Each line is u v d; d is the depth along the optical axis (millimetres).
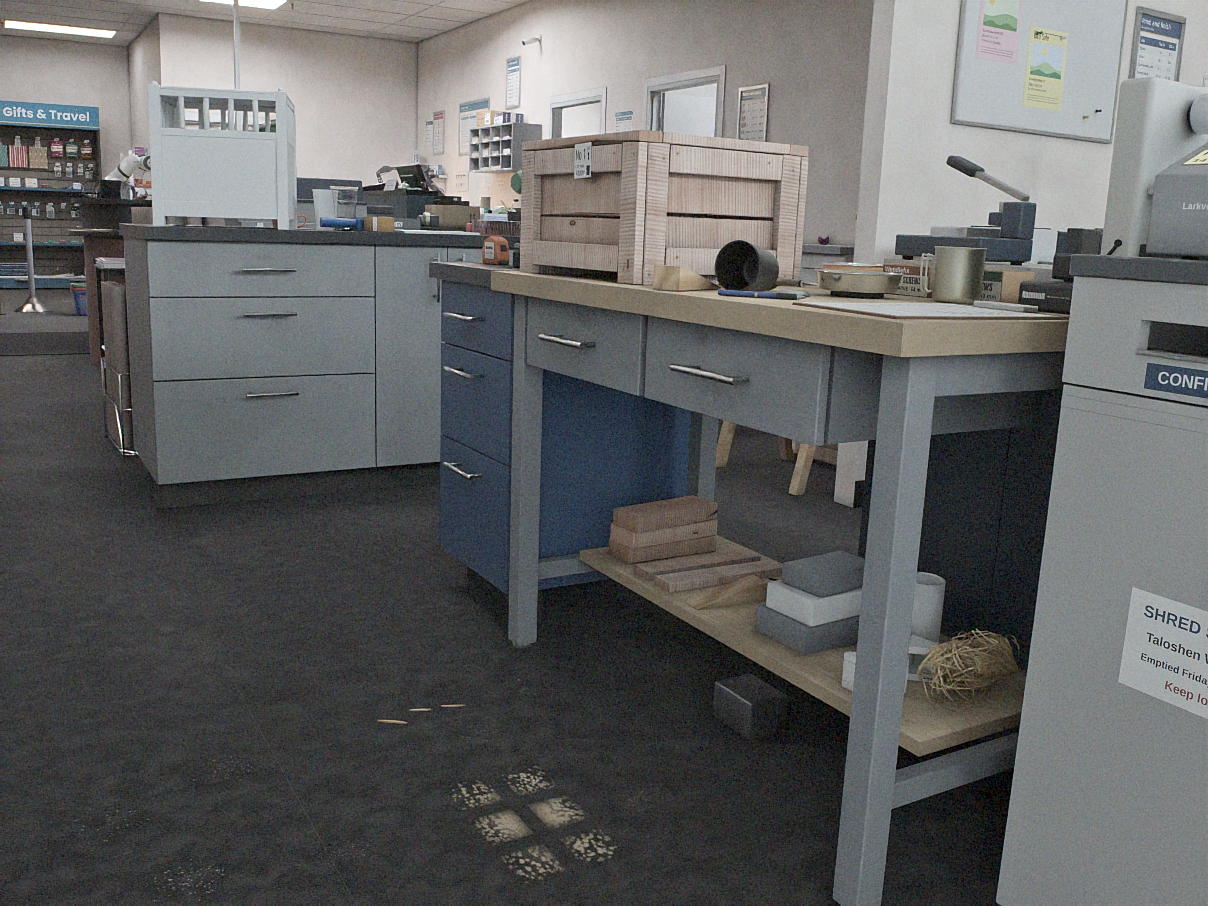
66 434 4548
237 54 9750
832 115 6502
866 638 1426
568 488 2513
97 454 4194
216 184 3379
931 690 1688
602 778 1863
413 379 3721
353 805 1744
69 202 13190
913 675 1779
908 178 3634
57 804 1705
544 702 2155
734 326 1555
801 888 1565
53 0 10401
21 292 12299
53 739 1916
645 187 1881
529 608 2406
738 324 1547
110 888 1497
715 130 7528
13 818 1658
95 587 2707
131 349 3731
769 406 1569
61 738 1921
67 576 2779
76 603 2590
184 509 3459
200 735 1957
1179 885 1207
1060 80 3904
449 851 1626
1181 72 4279
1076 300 1272
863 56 6238
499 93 10537
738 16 7216
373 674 2256
